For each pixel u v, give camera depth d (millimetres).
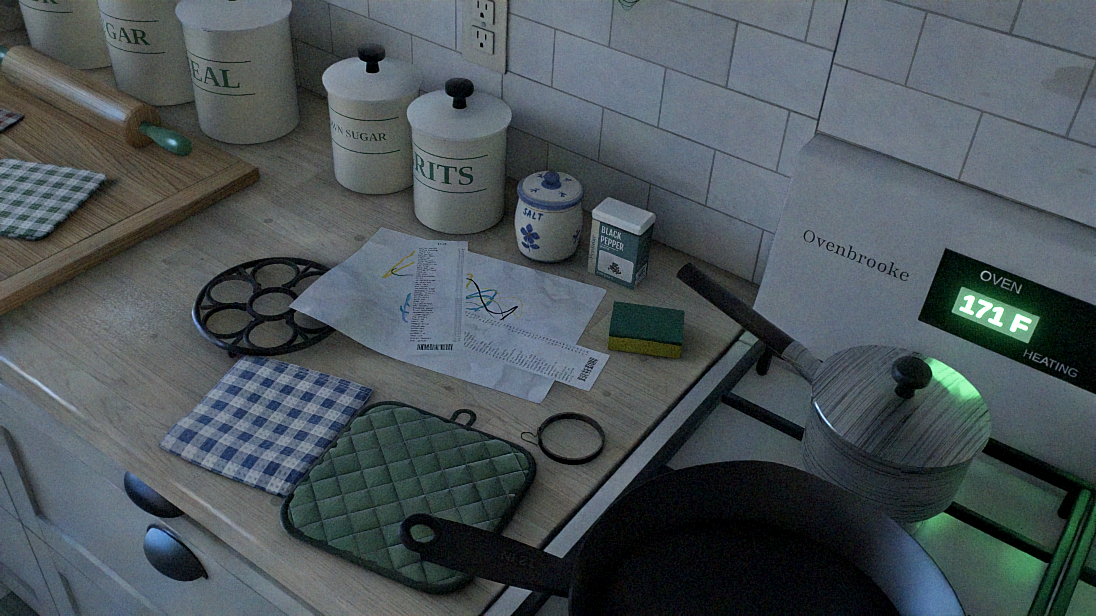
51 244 1184
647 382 1084
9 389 1243
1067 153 941
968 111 976
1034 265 959
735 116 1130
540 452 998
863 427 878
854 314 1085
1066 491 999
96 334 1098
